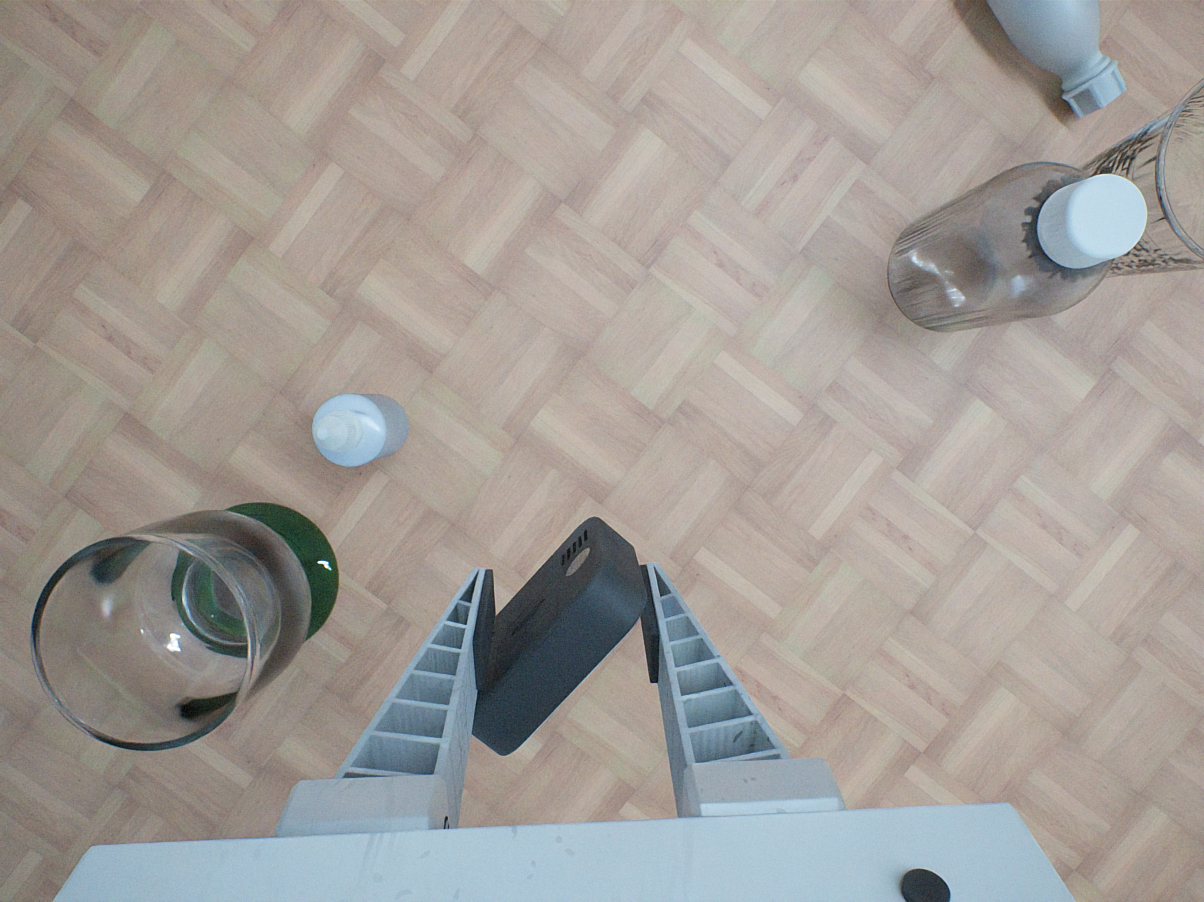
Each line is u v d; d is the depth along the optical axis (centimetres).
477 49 39.6
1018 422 41.8
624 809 43.0
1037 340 41.5
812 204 40.7
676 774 15.7
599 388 41.2
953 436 41.8
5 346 40.2
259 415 40.8
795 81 40.1
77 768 42.1
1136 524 42.4
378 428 35.8
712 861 11.2
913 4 40.0
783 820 11.9
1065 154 40.8
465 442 41.2
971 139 40.6
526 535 41.7
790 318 41.1
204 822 42.5
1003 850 11.4
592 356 41.0
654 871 11.1
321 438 32.6
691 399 41.3
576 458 41.4
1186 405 42.0
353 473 41.2
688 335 41.0
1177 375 41.9
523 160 40.1
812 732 42.9
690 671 16.8
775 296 41.0
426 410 41.0
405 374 40.8
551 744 42.6
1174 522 42.5
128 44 39.2
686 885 10.8
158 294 40.2
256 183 39.9
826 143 40.4
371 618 41.8
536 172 40.2
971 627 42.7
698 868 11.1
